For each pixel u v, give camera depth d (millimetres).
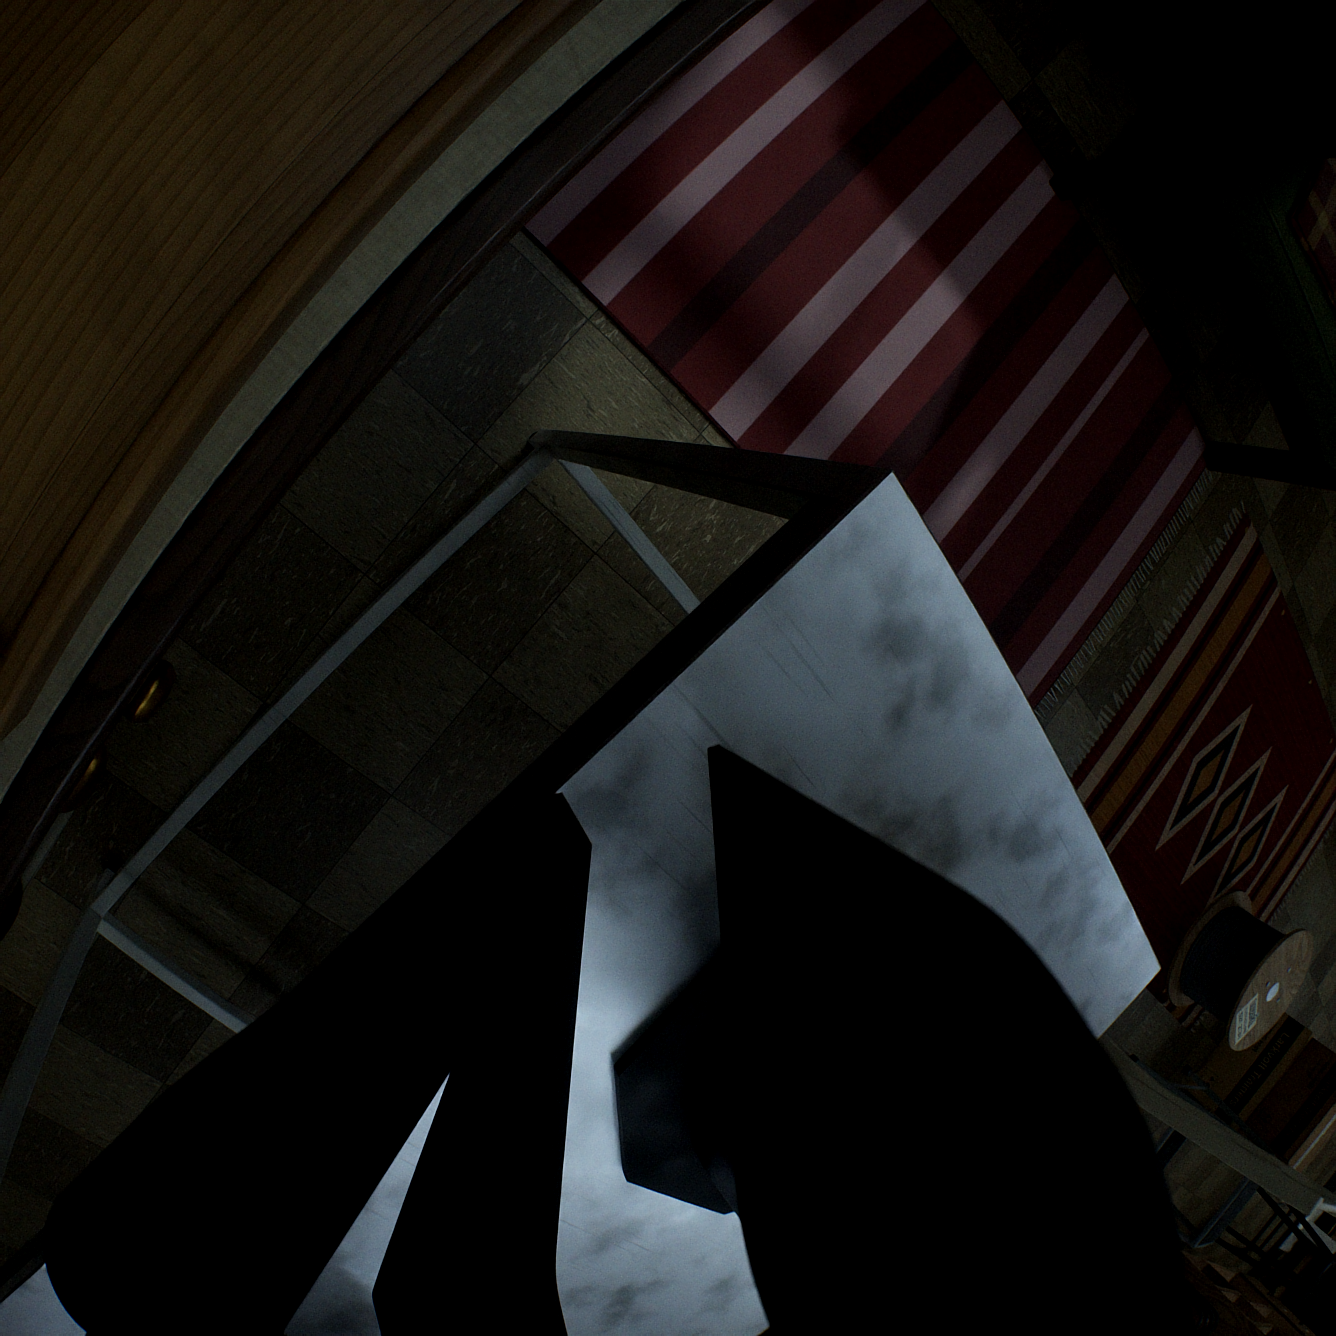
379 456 1074
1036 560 1453
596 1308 467
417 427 1079
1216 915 1996
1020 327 1315
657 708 359
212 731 1096
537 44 199
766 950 57
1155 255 1376
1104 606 1542
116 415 206
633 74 231
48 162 178
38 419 198
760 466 470
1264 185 916
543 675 1229
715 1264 487
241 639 1078
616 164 1052
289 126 199
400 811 1216
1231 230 1012
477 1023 78
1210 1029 2243
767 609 363
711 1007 404
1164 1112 1030
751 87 1072
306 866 1192
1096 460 1441
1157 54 1261
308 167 204
